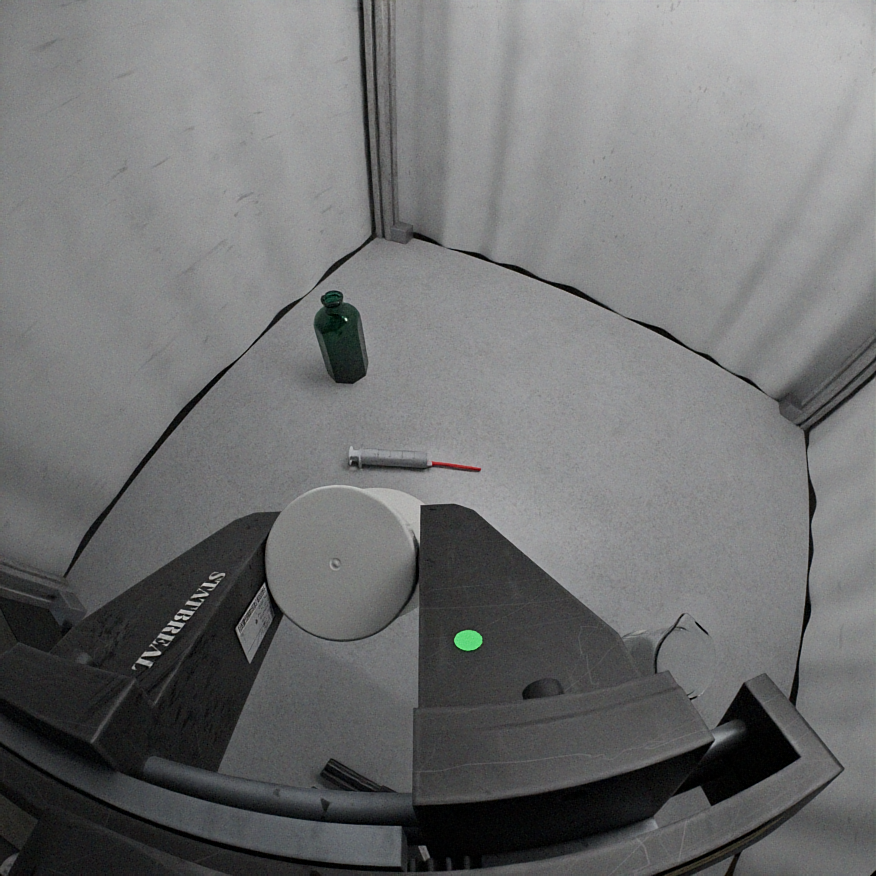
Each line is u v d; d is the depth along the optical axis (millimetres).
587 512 489
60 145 201
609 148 481
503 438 545
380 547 91
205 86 302
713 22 236
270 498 483
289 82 395
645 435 557
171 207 361
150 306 413
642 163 465
